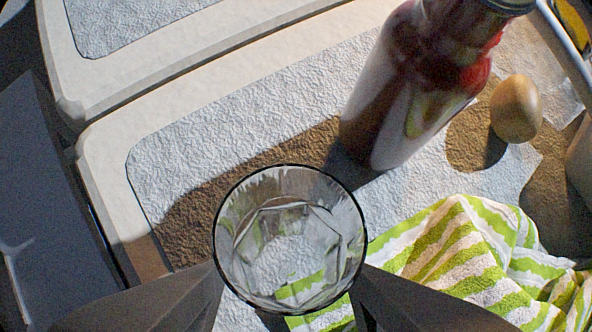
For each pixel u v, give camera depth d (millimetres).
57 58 287
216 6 311
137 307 87
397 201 280
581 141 281
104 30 295
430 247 255
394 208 278
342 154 285
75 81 283
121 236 256
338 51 308
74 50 290
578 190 293
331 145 286
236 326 247
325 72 302
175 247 257
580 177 283
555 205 292
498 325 75
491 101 291
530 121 261
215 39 305
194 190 269
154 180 268
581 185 286
